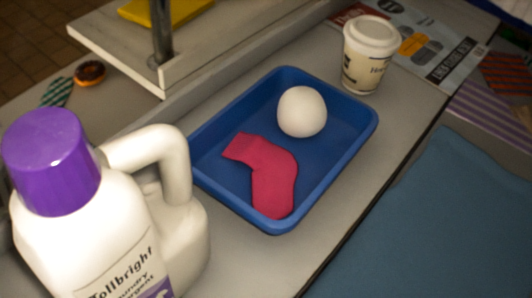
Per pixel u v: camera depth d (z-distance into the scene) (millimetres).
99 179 257
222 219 496
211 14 775
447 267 963
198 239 385
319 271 466
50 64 2675
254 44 656
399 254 978
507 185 1148
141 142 299
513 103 1406
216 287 441
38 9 3117
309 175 545
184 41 713
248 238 483
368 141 599
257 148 550
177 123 588
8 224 417
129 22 741
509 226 1055
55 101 1198
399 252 982
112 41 700
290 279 455
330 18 795
